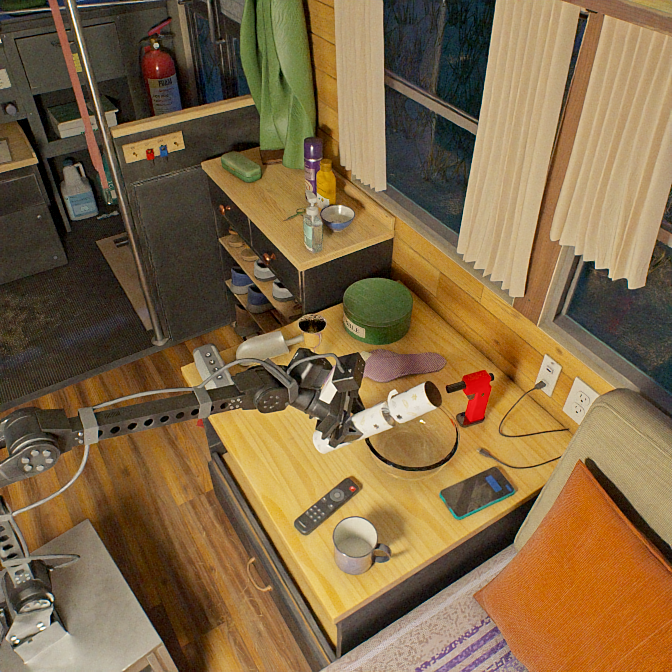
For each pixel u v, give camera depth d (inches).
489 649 47.10
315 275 66.18
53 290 107.36
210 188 82.03
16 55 97.82
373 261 69.93
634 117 36.82
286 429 55.66
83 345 97.27
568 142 44.01
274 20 64.20
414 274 68.71
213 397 41.42
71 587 50.02
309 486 51.30
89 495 77.37
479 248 55.96
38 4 98.78
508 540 56.50
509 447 54.29
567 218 44.86
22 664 45.65
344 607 43.93
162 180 79.93
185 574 69.91
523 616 43.58
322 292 68.43
